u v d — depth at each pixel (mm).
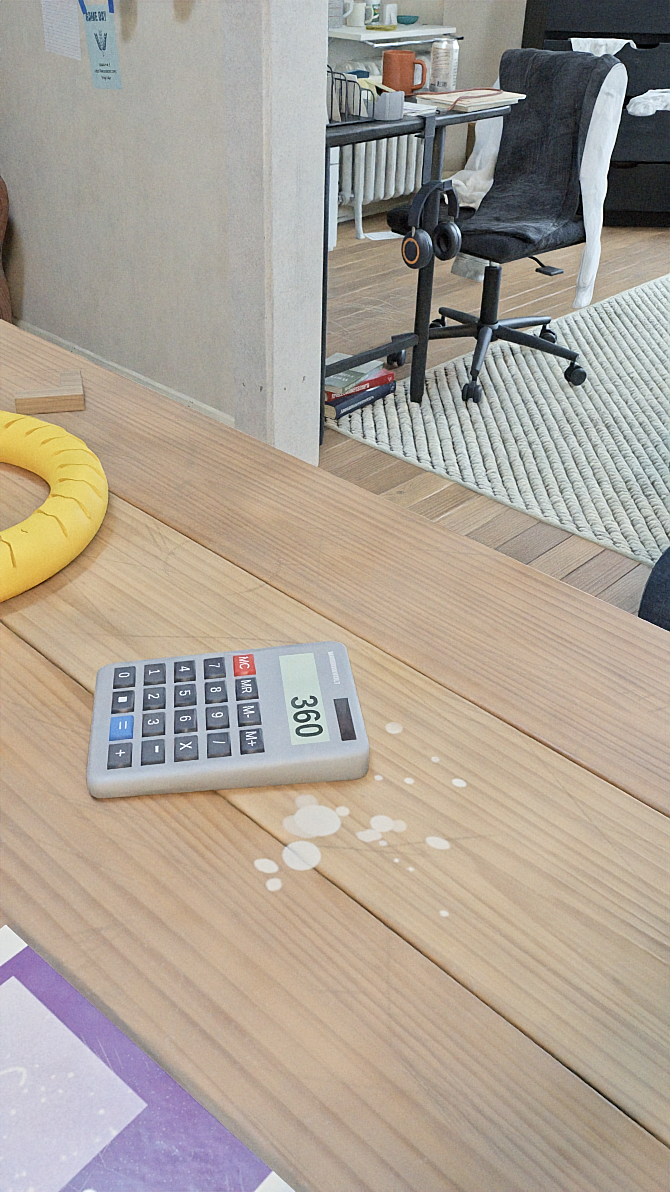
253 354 2205
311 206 2085
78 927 447
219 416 2395
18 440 780
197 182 2143
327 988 425
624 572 2089
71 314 2697
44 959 433
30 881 468
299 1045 403
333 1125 377
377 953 440
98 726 538
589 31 3969
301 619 646
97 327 2634
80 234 2521
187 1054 399
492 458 2510
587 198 2664
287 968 433
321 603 661
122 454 834
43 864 476
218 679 568
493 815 509
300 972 431
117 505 763
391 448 2543
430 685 594
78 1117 354
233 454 839
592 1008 420
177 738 525
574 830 502
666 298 3629
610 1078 395
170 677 571
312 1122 378
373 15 3990
